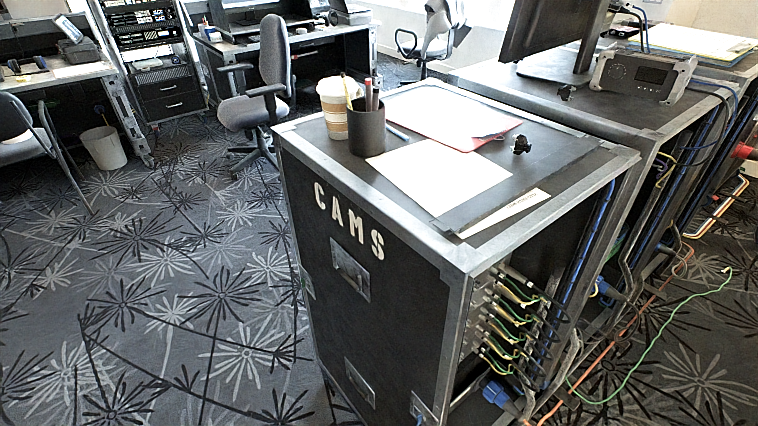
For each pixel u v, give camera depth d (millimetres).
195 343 1764
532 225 625
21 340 1793
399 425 1046
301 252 1141
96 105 3176
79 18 2851
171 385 1607
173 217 2513
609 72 1050
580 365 1649
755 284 1990
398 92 1109
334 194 796
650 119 939
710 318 1829
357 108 821
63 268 2160
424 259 619
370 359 1023
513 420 1440
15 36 2597
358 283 844
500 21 3931
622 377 1604
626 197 945
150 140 3397
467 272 546
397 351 856
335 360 1319
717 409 1497
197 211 2561
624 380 1589
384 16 5151
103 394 1582
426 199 688
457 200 684
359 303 926
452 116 962
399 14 4921
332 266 975
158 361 1695
